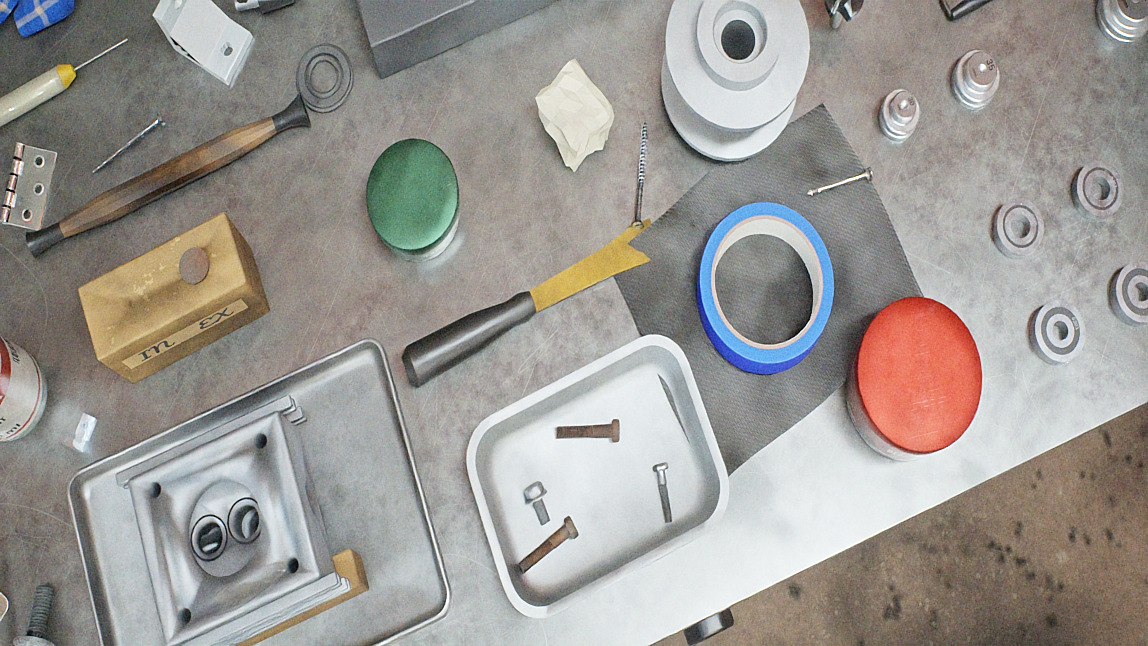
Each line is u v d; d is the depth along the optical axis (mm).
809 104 961
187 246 872
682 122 939
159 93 967
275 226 947
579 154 923
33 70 971
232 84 968
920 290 933
